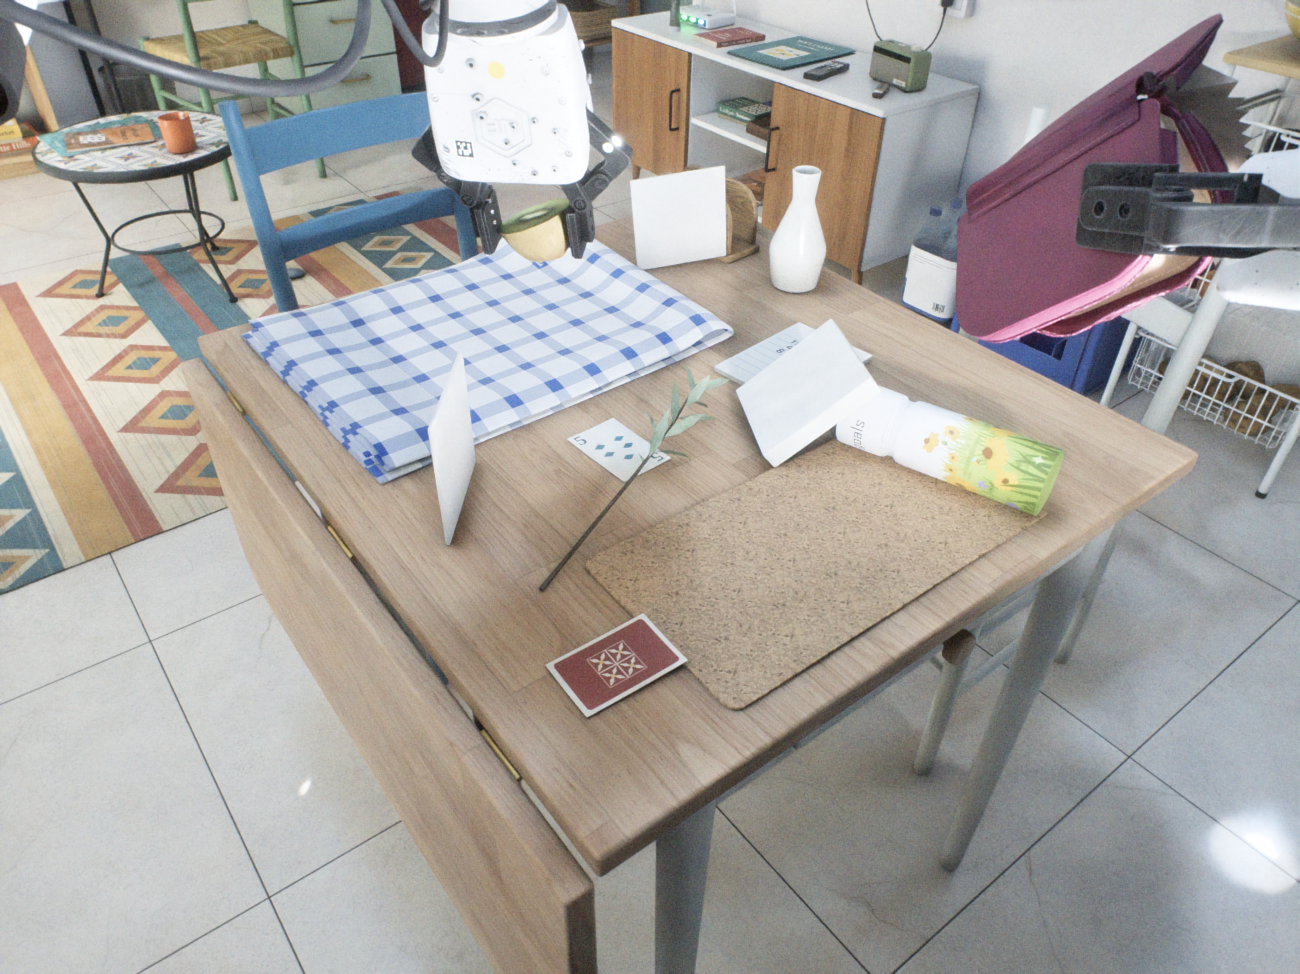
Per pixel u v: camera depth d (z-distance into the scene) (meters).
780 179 2.799
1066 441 0.938
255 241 3.046
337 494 0.853
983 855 1.400
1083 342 2.291
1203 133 0.368
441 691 0.709
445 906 1.325
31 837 1.397
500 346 1.042
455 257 2.977
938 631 0.736
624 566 0.780
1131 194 0.342
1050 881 1.370
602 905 1.330
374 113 1.511
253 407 0.962
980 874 1.376
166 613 1.757
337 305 1.100
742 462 0.901
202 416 1.085
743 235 1.273
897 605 0.750
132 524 1.947
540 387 0.970
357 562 1.017
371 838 1.405
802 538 0.811
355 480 0.869
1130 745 1.560
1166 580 1.873
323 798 1.457
